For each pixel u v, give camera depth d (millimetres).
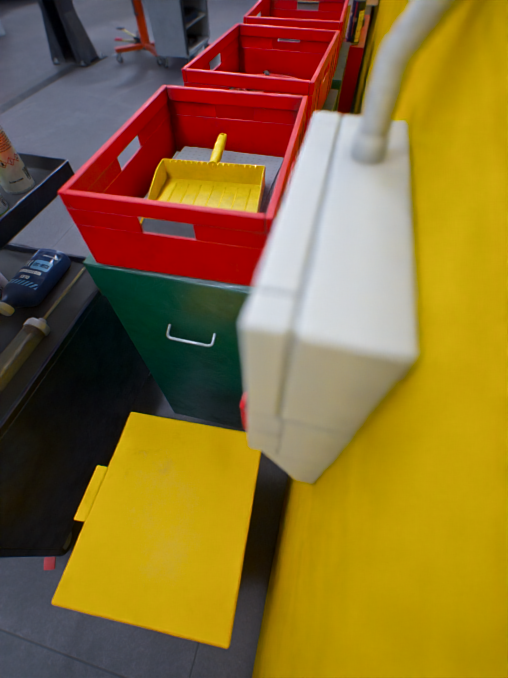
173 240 564
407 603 129
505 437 93
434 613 110
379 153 267
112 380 1093
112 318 1019
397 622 134
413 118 312
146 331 856
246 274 596
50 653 971
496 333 108
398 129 312
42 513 885
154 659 963
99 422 1068
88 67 3934
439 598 109
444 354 142
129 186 721
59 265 947
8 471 741
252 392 250
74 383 904
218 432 811
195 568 652
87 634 995
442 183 191
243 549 671
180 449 787
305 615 332
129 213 533
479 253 130
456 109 194
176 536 684
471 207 146
